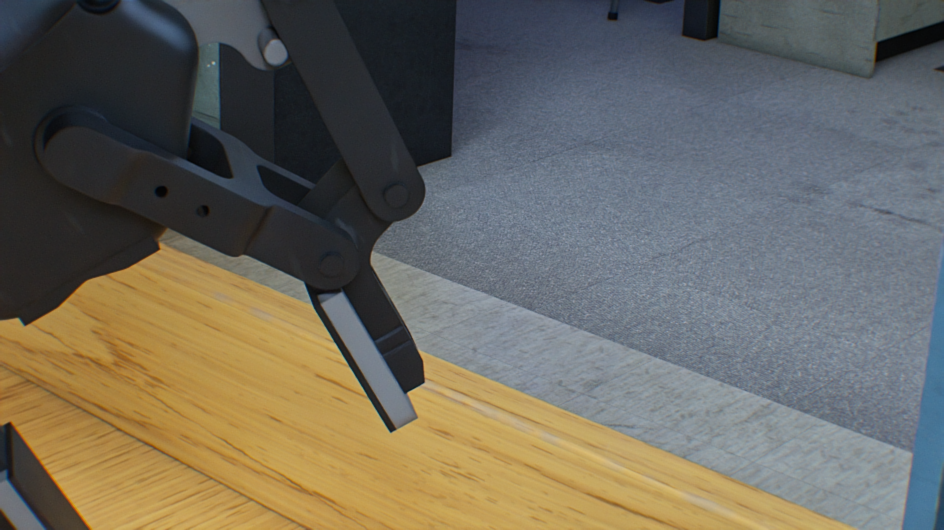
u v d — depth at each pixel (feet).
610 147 12.548
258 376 1.928
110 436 2.123
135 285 2.040
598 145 12.580
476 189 11.624
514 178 11.854
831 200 11.693
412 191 1.181
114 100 1.106
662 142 12.702
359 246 1.207
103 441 2.111
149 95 1.111
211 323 1.961
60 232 1.134
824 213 11.453
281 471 1.942
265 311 1.904
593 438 1.660
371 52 11.365
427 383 1.758
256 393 1.937
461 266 10.376
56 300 1.157
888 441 8.490
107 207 1.135
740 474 8.139
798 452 8.359
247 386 1.945
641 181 11.896
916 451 5.698
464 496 1.757
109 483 2.017
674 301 10.008
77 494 1.990
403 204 1.178
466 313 9.745
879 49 15.008
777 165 12.325
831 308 9.994
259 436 1.953
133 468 2.052
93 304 2.107
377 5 11.292
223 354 1.960
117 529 1.923
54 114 1.097
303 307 1.918
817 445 8.431
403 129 11.785
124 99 1.108
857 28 14.475
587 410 8.699
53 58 1.085
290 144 11.043
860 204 11.643
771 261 10.632
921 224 11.333
